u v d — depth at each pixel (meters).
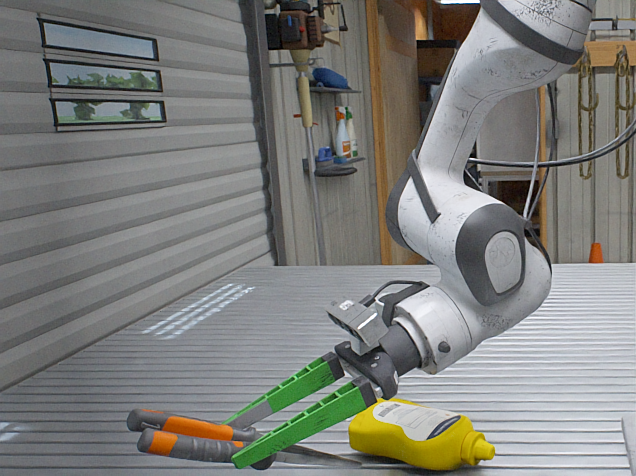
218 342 1.296
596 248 3.842
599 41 3.807
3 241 1.231
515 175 4.773
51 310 1.348
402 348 0.686
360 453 0.869
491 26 0.647
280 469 0.830
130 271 1.607
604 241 4.070
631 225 4.062
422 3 5.866
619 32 3.832
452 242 0.673
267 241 2.397
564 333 1.315
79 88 1.452
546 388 1.058
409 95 4.713
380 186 4.020
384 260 4.108
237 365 1.176
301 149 2.911
